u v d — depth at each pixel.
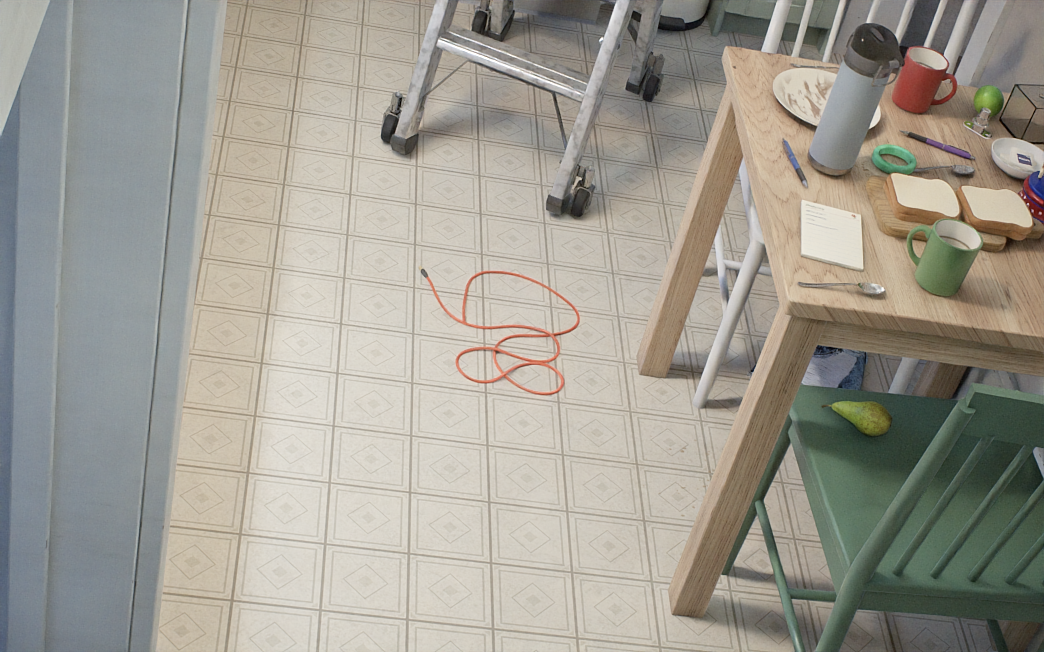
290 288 3.464
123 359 1.237
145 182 1.137
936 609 2.579
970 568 2.576
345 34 4.280
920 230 2.586
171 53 1.074
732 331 3.317
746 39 4.709
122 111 1.101
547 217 3.848
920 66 2.966
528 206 3.866
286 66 4.107
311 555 2.922
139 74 1.083
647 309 3.661
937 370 3.505
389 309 3.478
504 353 3.439
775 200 2.710
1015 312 2.607
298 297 3.447
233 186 3.690
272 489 3.023
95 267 1.182
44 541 1.341
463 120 4.087
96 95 1.092
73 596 1.402
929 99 3.011
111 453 1.298
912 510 2.388
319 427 3.169
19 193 1.125
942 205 2.720
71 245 1.169
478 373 3.383
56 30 1.047
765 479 2.926
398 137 3.850
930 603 2.569
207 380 3.204
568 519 3.120
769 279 3.843
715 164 3.150
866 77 2.672
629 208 3.946
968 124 3.038
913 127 2.987
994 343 2.577
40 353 1.215
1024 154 2.936
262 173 3.749
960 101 3.098
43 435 1.267
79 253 1.174
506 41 4.423
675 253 3.313
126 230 1.162
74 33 1.063
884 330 2.605
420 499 3.080
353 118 3.994
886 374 3.661
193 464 3.029
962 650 3.073
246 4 4.292
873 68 2.661
